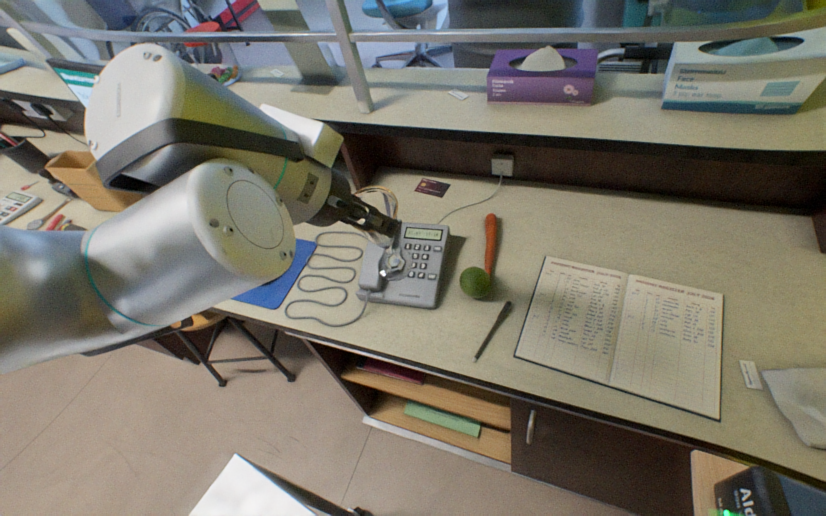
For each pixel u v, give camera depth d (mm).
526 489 1310
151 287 305
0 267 254
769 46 698
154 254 293
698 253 855
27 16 2900
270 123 383
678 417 678
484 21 1801
